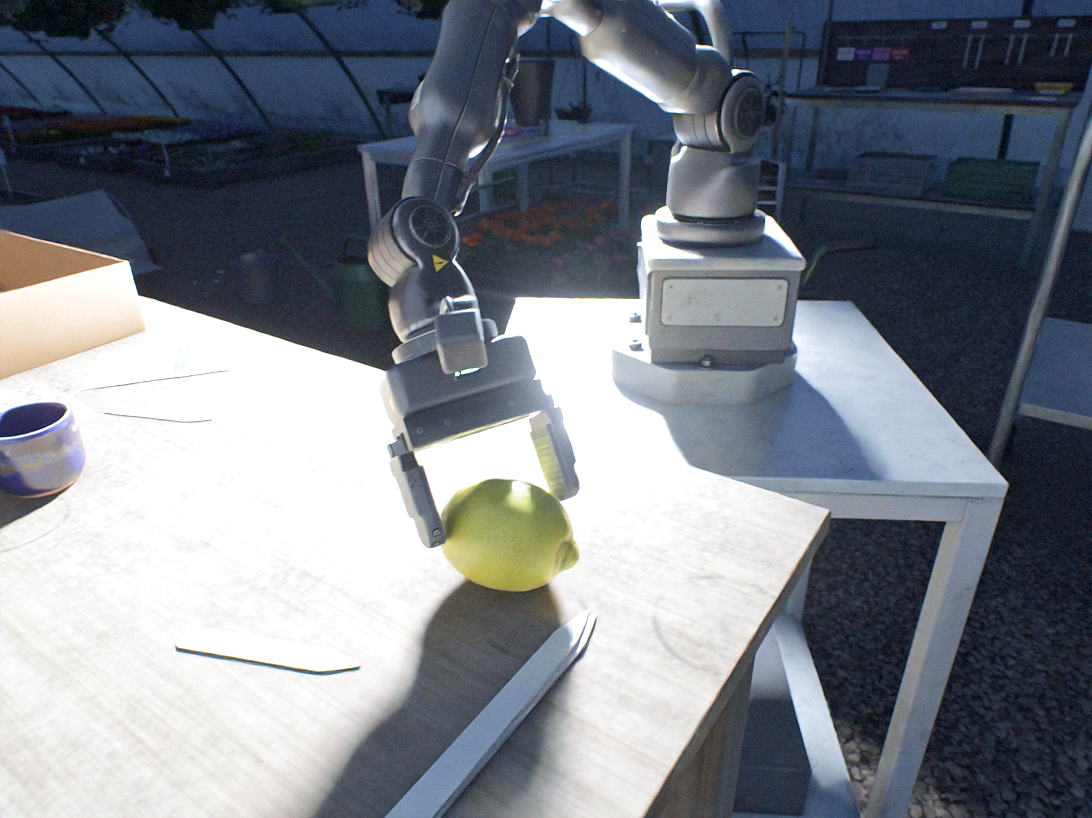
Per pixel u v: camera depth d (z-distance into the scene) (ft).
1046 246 14.121
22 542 1.827
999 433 4.932
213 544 1.804
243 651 1.484
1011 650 5.151
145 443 2.258
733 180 2.711
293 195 20.028
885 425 2.732
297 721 1.336
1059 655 5.102
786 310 2.744
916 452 2.557
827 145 18.532
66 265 3.258
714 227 2.745
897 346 9.965
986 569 5.911
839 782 3.743
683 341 2.832
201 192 20.676
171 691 1.403
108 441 2.274
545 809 1.176
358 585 1.660
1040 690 4.841
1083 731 4.558
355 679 1.420
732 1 16.247
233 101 30.673
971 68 13.591
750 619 1.541
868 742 4.519
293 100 28.528
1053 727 4.588
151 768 1.256
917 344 10.012
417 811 1.156
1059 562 5.968
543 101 12.354
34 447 1.914
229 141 26.507
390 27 22.193
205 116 32.782
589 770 1.236
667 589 1.627
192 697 1.389
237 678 1.428
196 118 33.312
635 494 1.959
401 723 1.327
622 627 1.528
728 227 2.745
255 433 2.300
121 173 23.703
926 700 2.821
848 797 3.670
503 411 1.549
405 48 22.802
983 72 13.513
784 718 3.694
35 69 37.461
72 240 13.237
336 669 1.440
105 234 13.711
